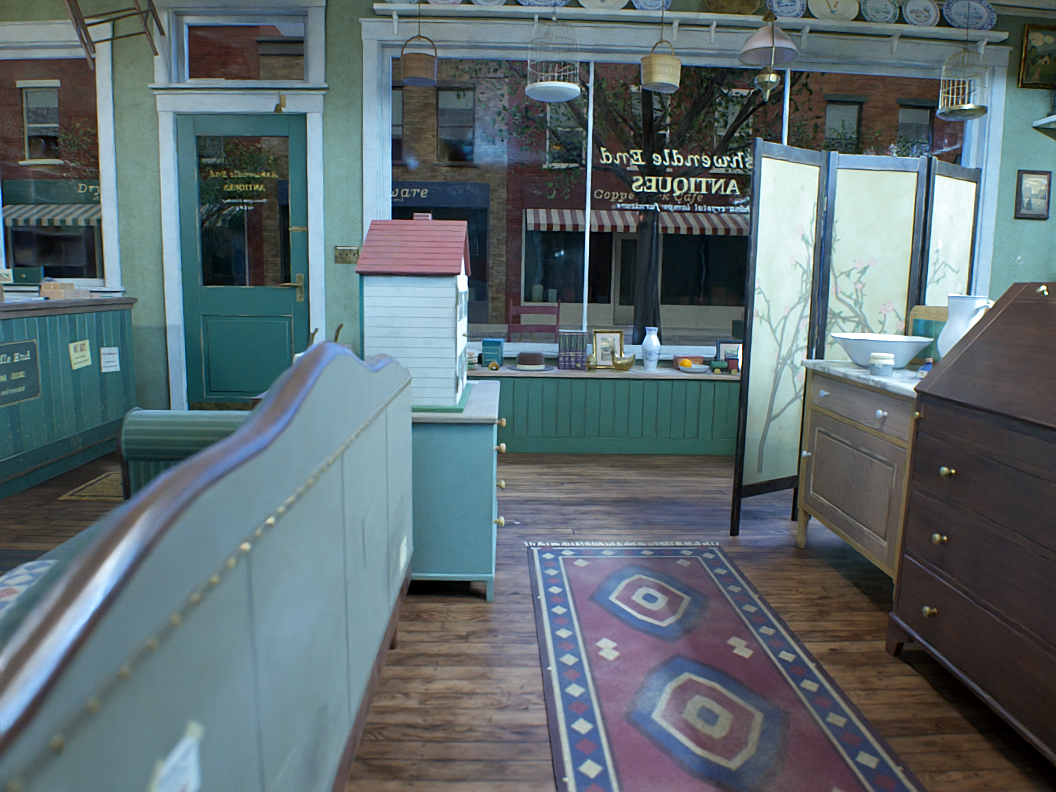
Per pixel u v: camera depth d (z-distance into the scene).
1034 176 4.706
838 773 1.522
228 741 0.671
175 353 4.753
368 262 2.280
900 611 2.003
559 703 1.786
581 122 7.582
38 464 3.496
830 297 3.112
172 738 0.554
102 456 4.151
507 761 1.566
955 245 3.227
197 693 0.602
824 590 2.491
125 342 4.351
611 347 4.648
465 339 2.759
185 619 0.577
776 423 3.081
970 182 3.228
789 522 3.221
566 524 3.155
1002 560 1.582
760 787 1.480
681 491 3.690
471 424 2.289
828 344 3.143
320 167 4.595
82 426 3.901
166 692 0.545
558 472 4.024
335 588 1.115
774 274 2.946
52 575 0.515
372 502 1.416
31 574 1.393
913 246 3.079
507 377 4.398
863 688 1.867
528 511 3.326
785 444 3.132
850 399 2.471
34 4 4.410
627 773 1.525
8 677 0.390
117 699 0.472
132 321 4.733
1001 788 1.466
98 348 4.051
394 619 1.765
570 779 1.504
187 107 4.515
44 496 3.361
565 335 4.540
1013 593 1.541
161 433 1.891
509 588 2.480
